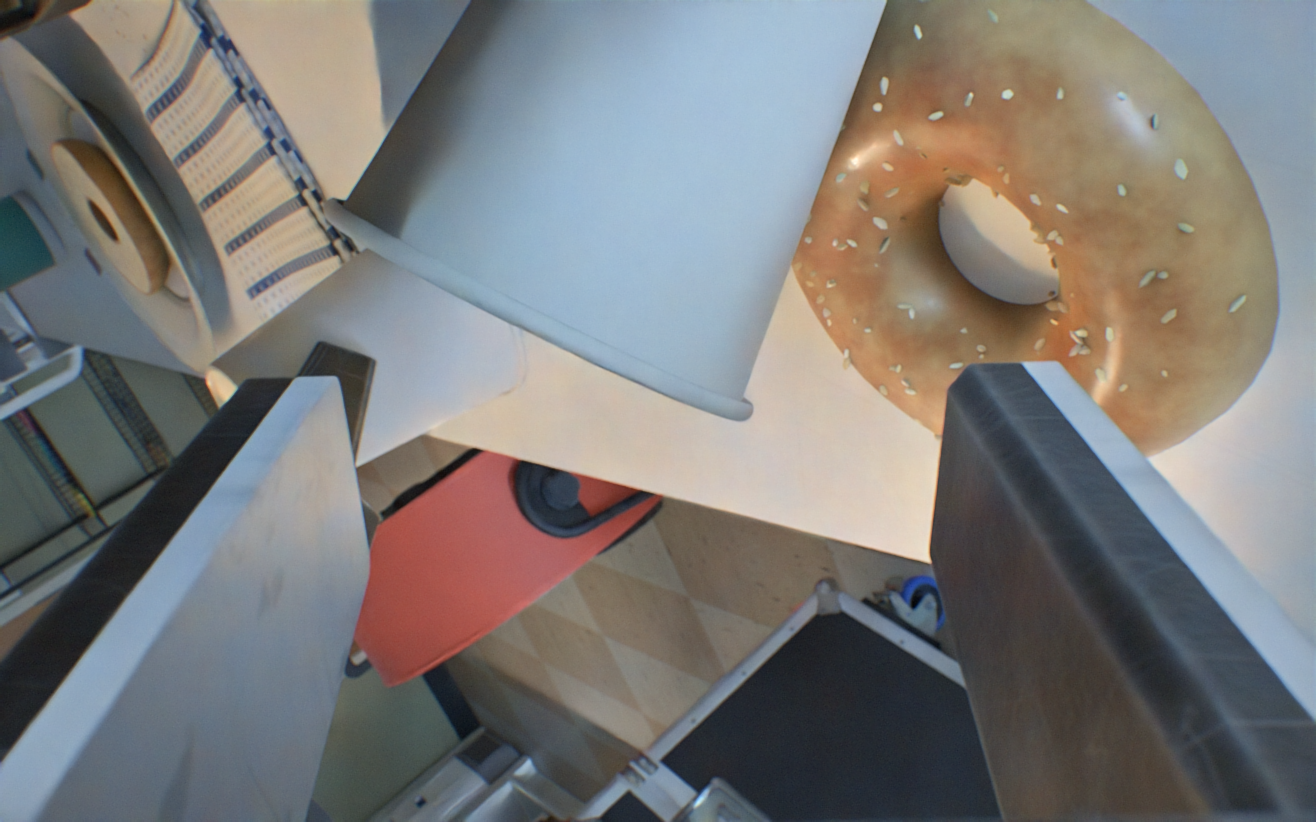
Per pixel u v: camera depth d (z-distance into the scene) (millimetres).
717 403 179
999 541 81
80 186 716
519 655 4132
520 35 171
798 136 179
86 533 3972
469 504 1792
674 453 385
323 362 380
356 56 401
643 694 3380
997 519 81
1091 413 85
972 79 195
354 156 448
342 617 95
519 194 166
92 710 55
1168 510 71
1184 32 182
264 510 77
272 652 78
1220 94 183
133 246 697
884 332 246
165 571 67
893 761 1673
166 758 61
